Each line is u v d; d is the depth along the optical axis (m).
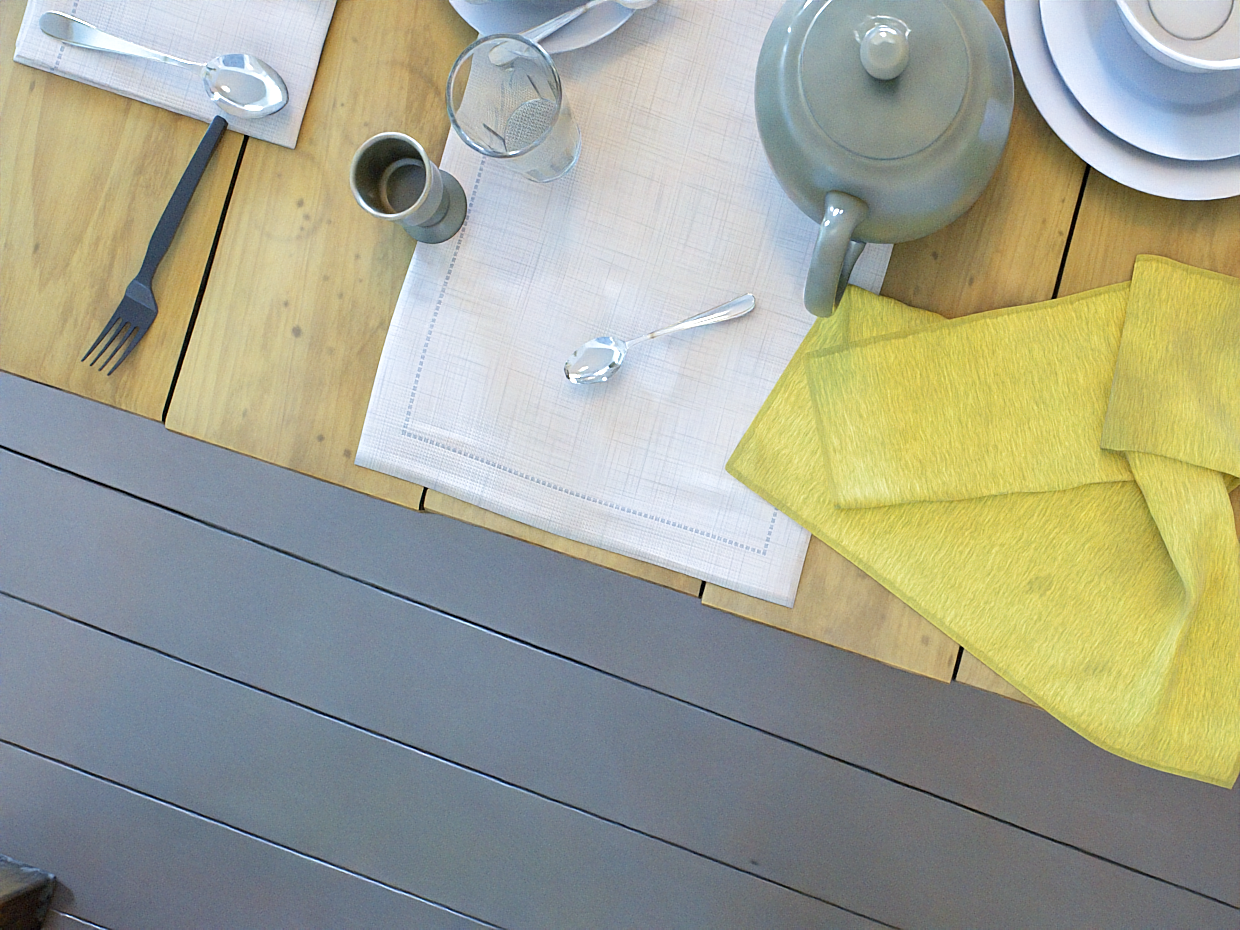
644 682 1.493
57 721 1.490
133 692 1.492
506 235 0.755
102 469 1.504
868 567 0.746
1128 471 0.743
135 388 0.751
